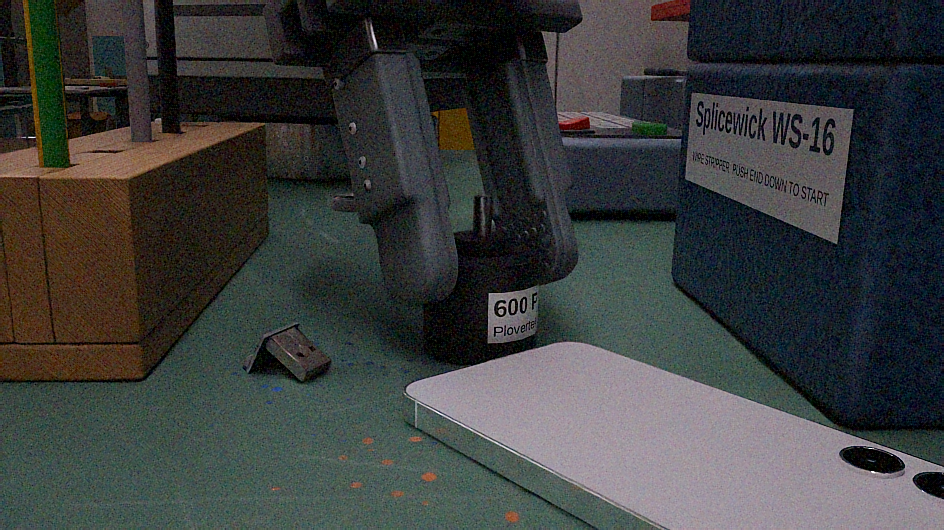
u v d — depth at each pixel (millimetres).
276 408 229
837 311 223
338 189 626
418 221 245
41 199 230
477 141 295
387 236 258
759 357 277
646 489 173
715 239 314
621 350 281
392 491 186
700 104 329
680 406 215
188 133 371
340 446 207
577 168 506
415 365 264
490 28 278
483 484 190
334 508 178
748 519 162
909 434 220
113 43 10003
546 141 279
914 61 201
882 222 206
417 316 315
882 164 204
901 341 214
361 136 257
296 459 200
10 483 185
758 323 274
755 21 277
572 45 1487
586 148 503
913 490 174
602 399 219
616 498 169
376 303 331
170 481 188
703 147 326
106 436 210
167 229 268
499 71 285
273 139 663
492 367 241
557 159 281
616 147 505
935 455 208
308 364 248
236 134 373
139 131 330
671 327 307
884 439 216
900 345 214
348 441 210
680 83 604
